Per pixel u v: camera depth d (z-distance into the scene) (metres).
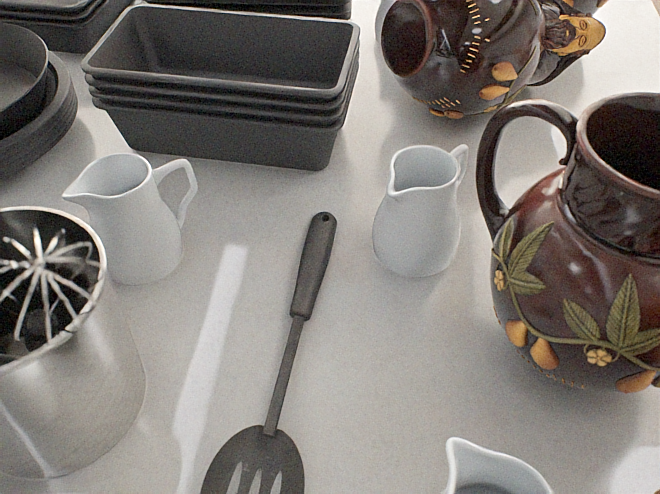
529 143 0.680
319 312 0.527
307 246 0.556
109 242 0.516
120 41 0.644
